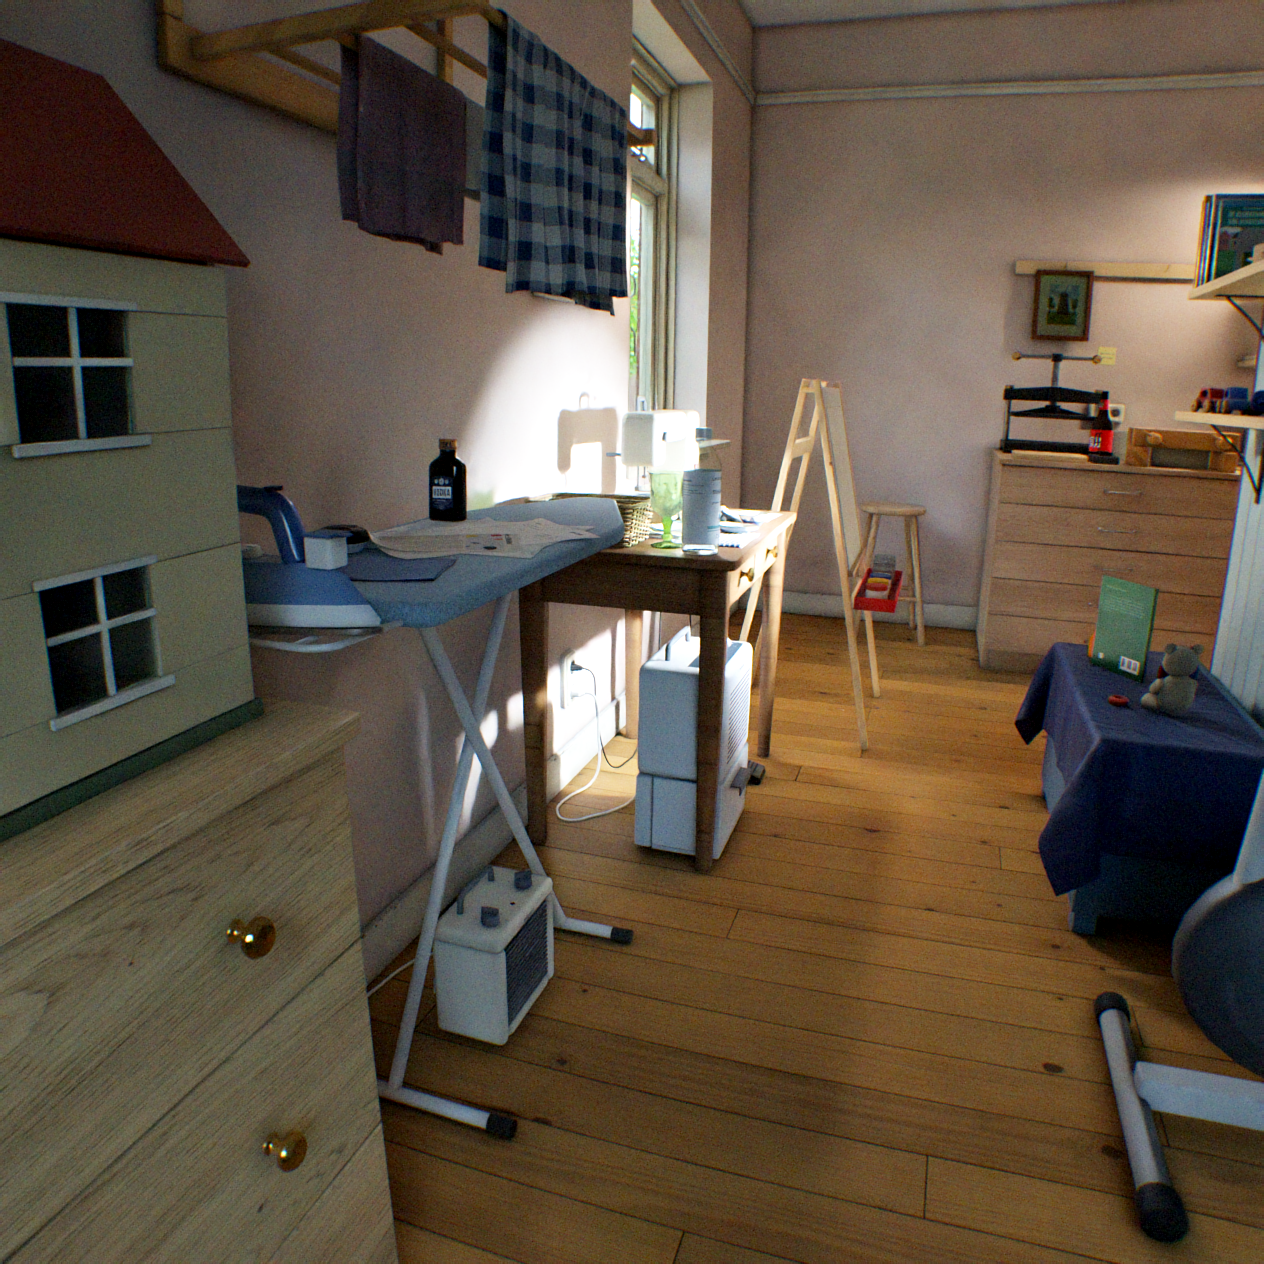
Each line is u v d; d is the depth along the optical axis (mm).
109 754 654
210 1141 689
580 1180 1255
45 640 593
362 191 1098
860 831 2325
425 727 1849
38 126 610
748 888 2057
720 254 3750
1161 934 1838
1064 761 2085
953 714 3174
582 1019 1610
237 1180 723
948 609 4321
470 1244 1146
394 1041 1538
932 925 1900
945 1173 1258
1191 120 3505
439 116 1250
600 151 1324
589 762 2751
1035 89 3657
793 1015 1621
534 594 2088
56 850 564
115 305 614
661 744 2136
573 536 1401
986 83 3725
